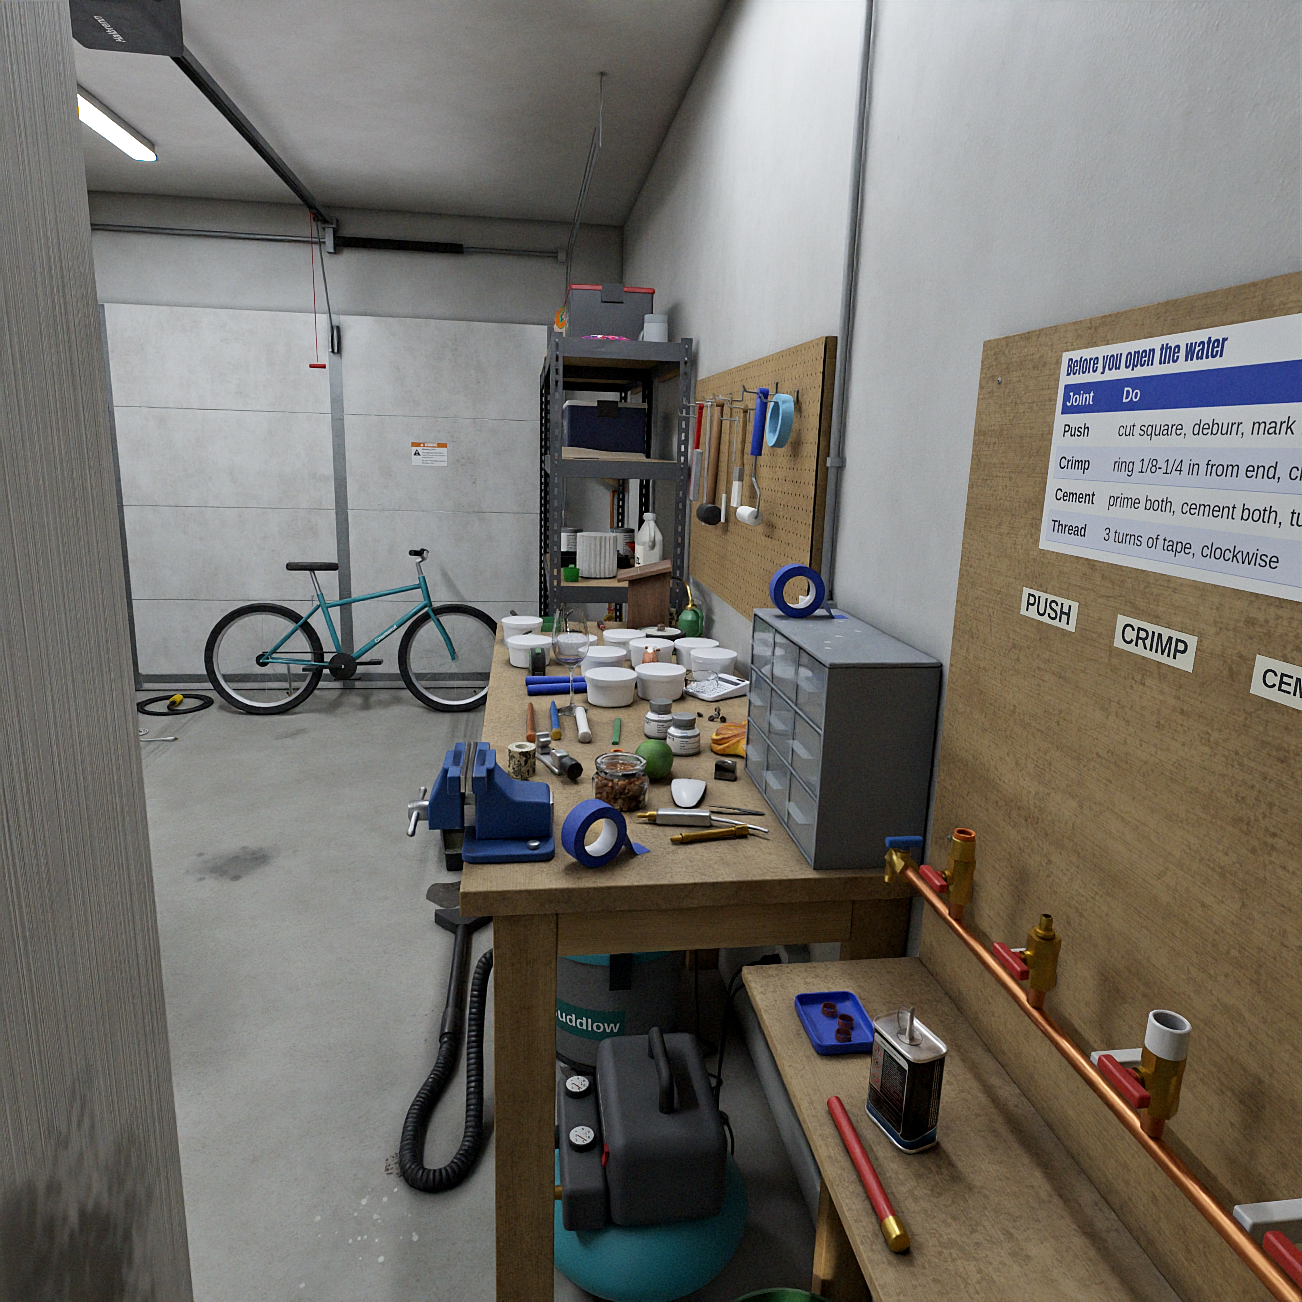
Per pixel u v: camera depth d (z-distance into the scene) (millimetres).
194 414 4872
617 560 3450
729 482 2337
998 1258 772
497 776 1276
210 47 2857
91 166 4193
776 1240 1698
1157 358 768
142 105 3385
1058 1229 802
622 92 3116
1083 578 870
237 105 3354
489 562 5274
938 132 1216
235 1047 2184
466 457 5124
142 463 4890
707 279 2739
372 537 5148
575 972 2008
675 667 2068
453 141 3682
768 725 1469
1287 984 638
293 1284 1580
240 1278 1588
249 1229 1686
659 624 2557
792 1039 1050
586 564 3159
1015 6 1026
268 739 4397
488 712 1913
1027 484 966
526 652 2280
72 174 239
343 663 4779
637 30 2647
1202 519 717
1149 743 778
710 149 2695
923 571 1262
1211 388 708
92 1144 250
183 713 4748
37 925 222
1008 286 1041
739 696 2098
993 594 1036
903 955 1313
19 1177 214
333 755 4205
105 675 258
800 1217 1751
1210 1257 709
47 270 227
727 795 1496
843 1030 1055
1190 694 730
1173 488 749
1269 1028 653
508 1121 1279
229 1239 1664
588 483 5301
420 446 5074
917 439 1281
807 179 1776
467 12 2569
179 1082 2061
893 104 1364
